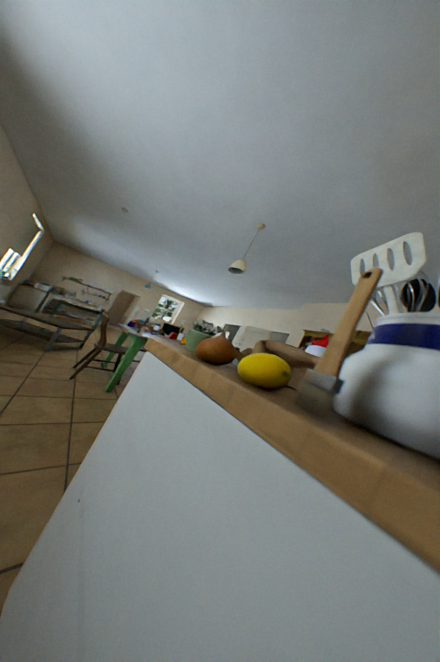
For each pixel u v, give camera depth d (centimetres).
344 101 105.4
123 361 168.5
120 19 100.7
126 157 188.3
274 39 92.1
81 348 286.7
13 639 29.2
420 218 158.4
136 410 34.4
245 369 22.4
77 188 266.8
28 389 132.5
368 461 10.9
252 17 87.9
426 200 143.1
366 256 27.4
